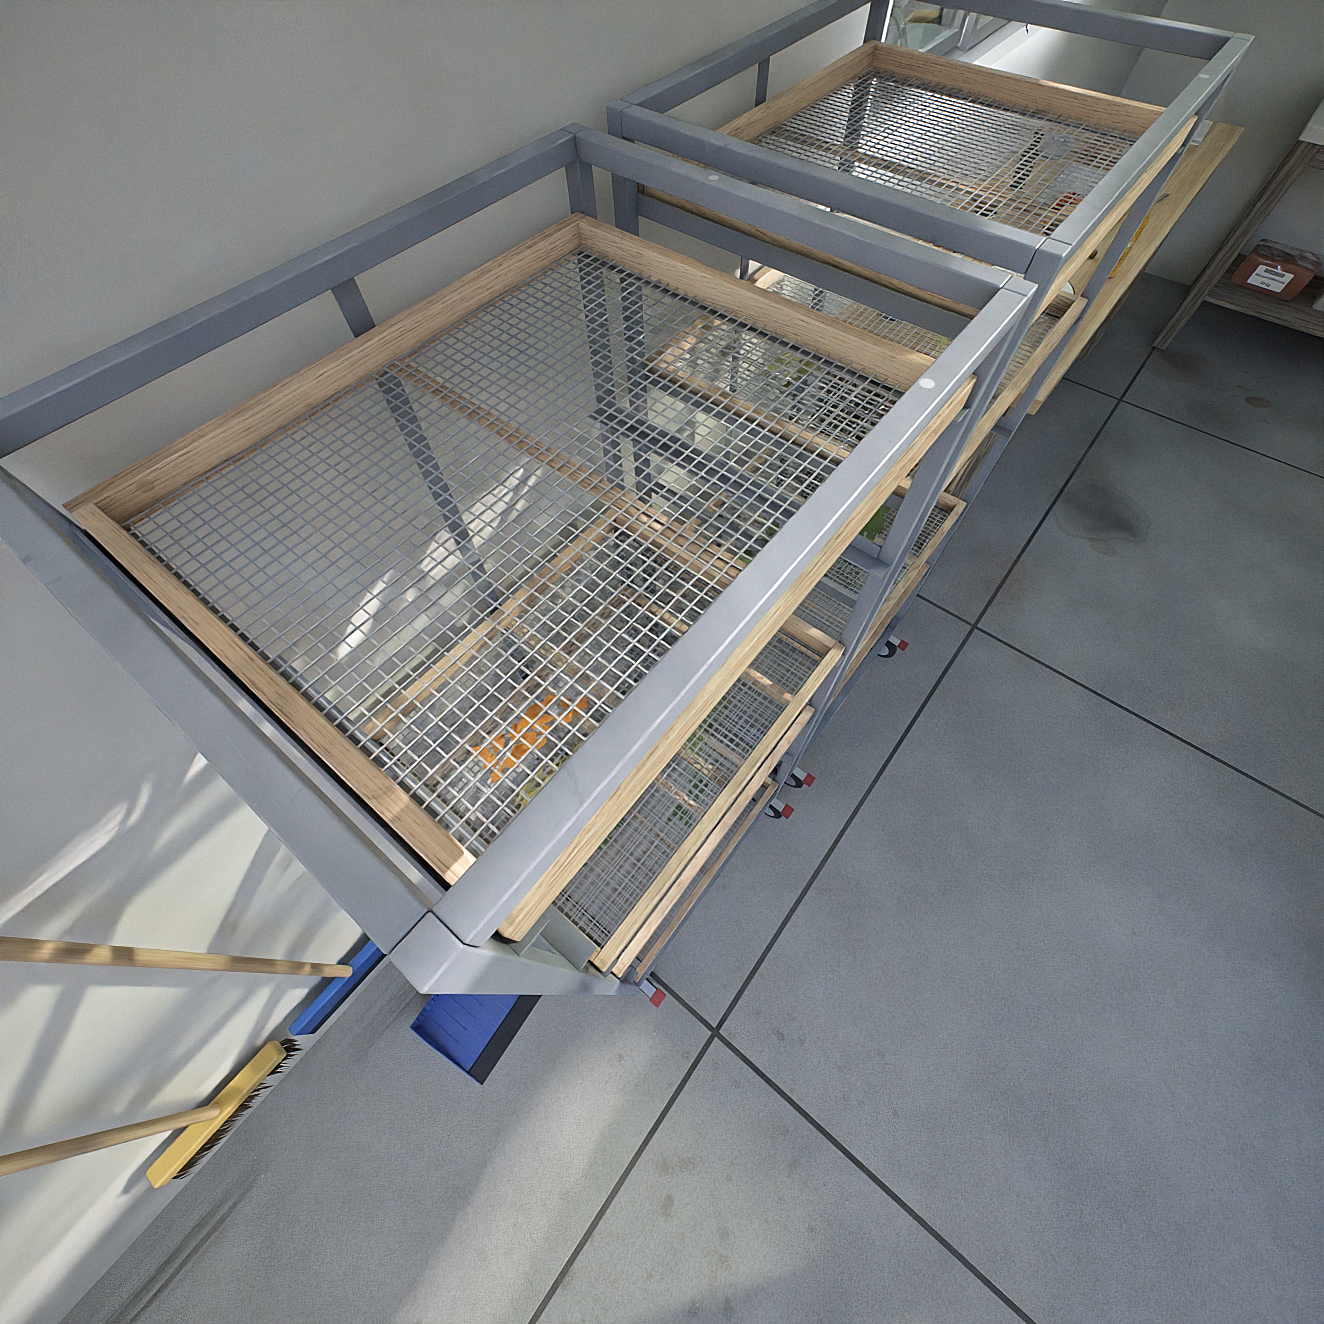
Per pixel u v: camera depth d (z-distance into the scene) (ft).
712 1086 4.572
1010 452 8.028
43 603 1.730
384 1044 4.721
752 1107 4.507
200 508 1.921
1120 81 8.537
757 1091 4.556
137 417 1.666
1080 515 7.456
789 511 2.597
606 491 1.593
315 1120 4.488
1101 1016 4.791
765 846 5.461
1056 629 6.618
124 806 2.284
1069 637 6.565
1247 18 7.883
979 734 6.001
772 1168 4.332
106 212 1.414
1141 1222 4.185
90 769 2.103
